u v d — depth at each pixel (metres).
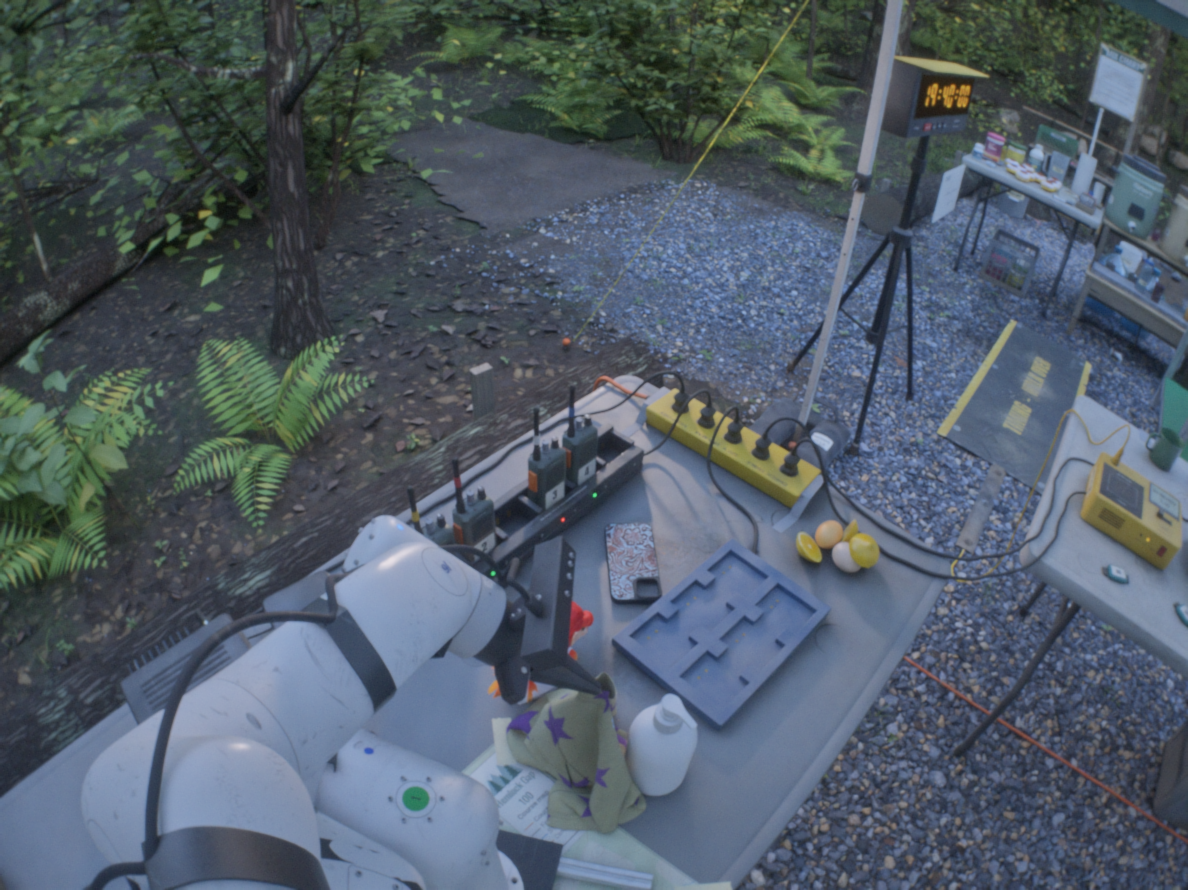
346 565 0.561
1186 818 1.291
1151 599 1.056
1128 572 1.108
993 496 2.349
